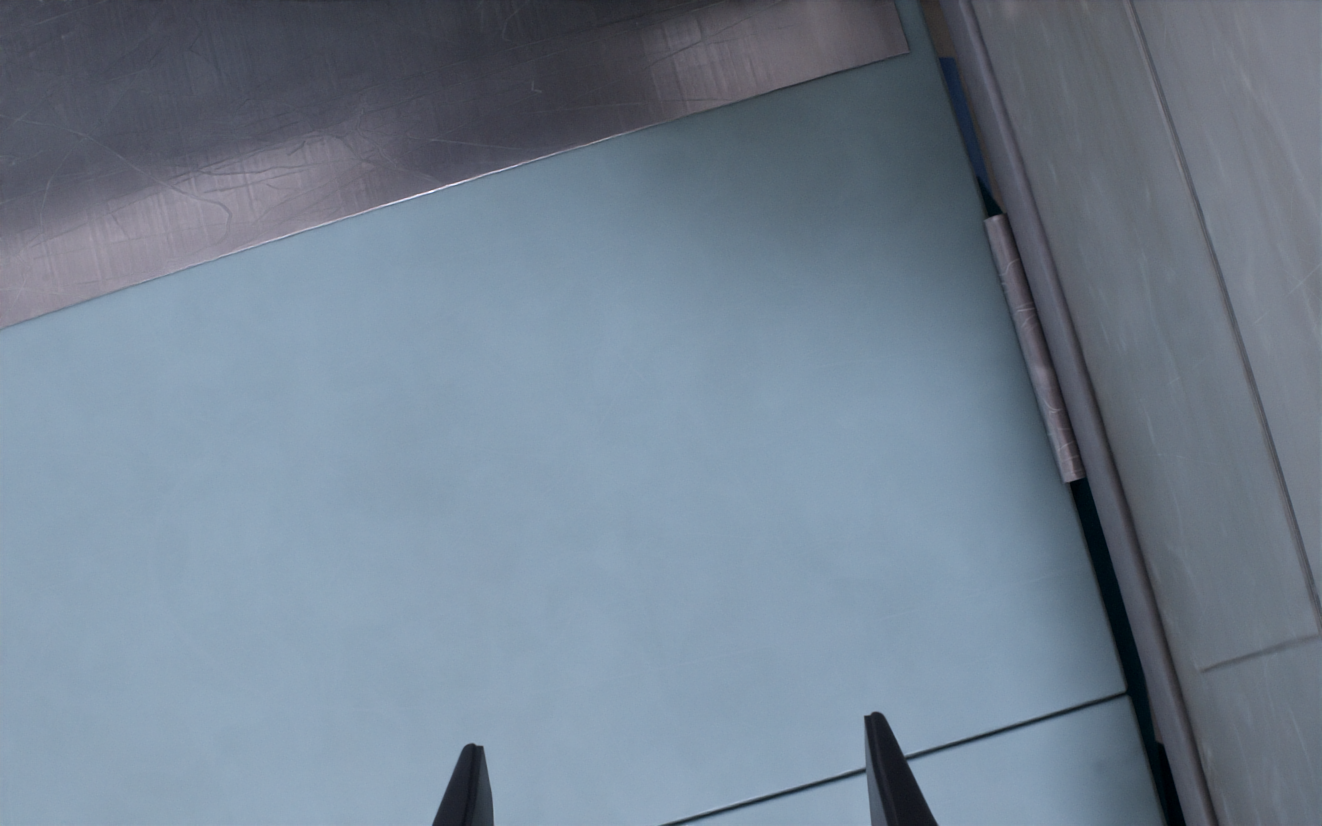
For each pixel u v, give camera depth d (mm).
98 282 726
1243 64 376
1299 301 386
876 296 709
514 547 711
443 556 712
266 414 720
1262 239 399
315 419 719
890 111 714
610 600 707
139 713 715
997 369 705
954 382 705
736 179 716
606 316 715
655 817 701
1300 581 447
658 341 713
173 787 712
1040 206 649
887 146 713
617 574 708
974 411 704
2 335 729
